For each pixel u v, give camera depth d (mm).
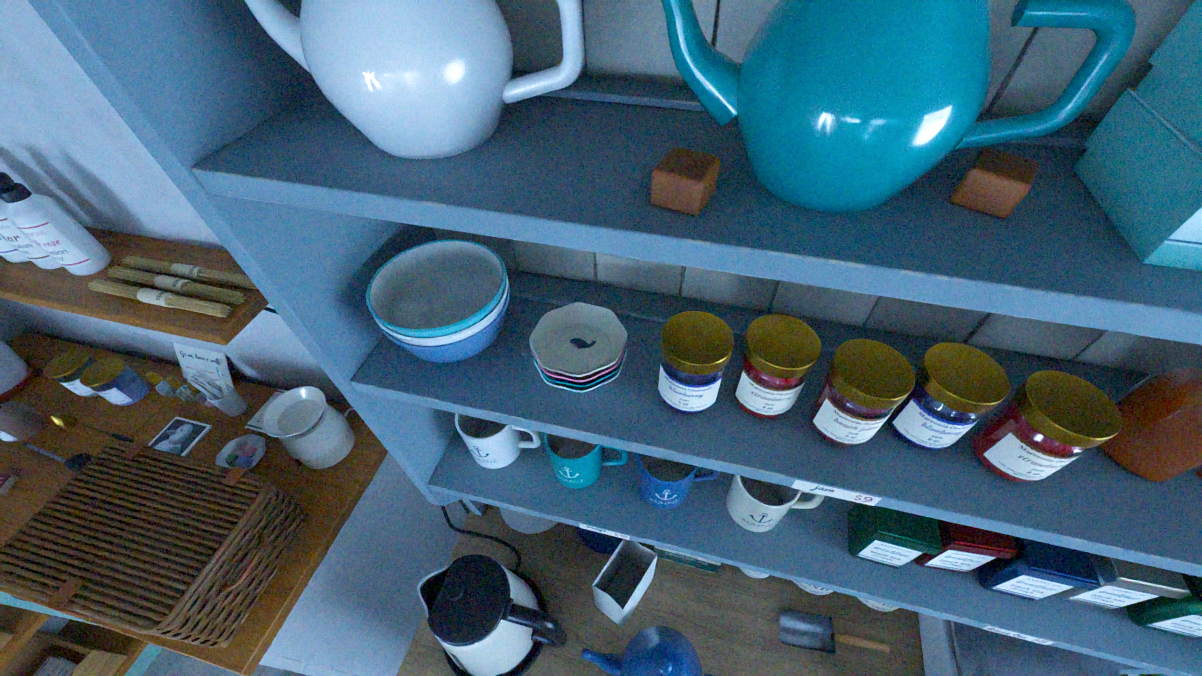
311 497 984
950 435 421
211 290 719
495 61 297
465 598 667
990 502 421
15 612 1214
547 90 314
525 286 609
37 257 754
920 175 258
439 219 301
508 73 315
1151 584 528
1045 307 245
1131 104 273
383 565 1144
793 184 271
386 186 306
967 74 218
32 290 743
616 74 415
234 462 1019
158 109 300
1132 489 428
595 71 417
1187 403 383
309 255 433
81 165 730
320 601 947
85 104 632
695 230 273
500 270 503
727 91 276
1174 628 568
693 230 273
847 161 240
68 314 1178
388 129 298
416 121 292
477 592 672
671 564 904
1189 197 230
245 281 730
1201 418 378
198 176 326
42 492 996
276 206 392
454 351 472
